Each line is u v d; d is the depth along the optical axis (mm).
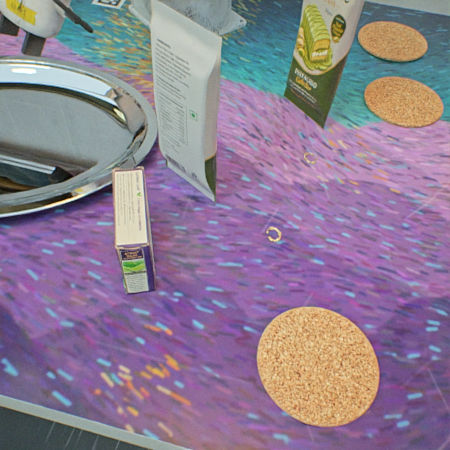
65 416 371
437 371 402
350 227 492
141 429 359
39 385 375
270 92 624
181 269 448
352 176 538
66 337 400
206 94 388
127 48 664
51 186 499
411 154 567
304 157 550
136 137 543
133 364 389
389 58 682
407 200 521
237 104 605
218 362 394
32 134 546
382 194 524
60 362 387
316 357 397
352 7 468
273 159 547
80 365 386
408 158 562
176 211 491
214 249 464
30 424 974
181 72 387
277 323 414
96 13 713
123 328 408
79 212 482
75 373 382
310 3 506
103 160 528
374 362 398
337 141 573
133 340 402
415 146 576
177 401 373
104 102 583
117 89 581
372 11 769
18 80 597
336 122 595
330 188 525
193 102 398
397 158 561
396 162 557
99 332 404
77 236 463
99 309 417
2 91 588
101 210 485
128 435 367
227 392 380
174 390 378
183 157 462
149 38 683
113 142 546
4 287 425
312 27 518
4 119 558
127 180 416
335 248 474
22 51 468
